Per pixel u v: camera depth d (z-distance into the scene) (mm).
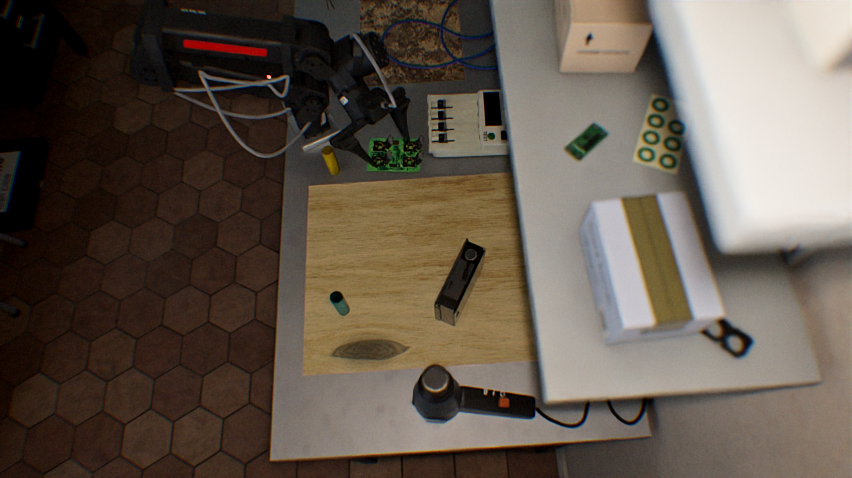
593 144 568
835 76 170
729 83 170
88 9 2496
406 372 930
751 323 491
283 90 979
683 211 471
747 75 171
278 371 937
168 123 2225
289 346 954
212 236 2018
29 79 1994
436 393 710
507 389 913
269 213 2048
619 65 593
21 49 1960
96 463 1717
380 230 1033
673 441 832
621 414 892
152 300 1927
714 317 435
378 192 1065
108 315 1910
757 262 514
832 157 158
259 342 1856
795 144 161
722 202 166
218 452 1723
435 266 1001
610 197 546
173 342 1865
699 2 183
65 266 1993
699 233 527
